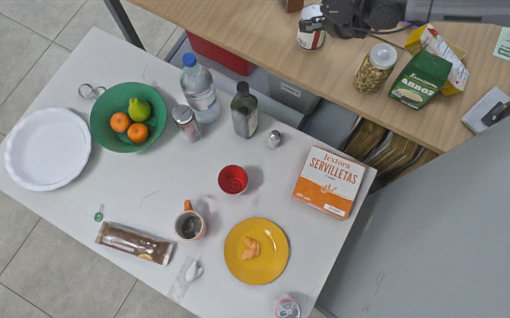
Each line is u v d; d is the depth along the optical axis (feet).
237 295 3.189
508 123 1.946
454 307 1.561
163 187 3.478
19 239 5.720
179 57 6.016
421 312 1.811
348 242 4.235
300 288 3.201
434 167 2.742
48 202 3.445
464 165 2.229
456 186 2.188
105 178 3.509
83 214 3.409
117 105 3.630
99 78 3.828
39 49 6.740
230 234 3.293
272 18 3.408
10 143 3.445
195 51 5.982
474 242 1.675
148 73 3.840
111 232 3.154
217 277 3.234
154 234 3.349
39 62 6.658
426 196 2.593
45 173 3.503
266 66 3.291
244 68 5.612
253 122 3.275
